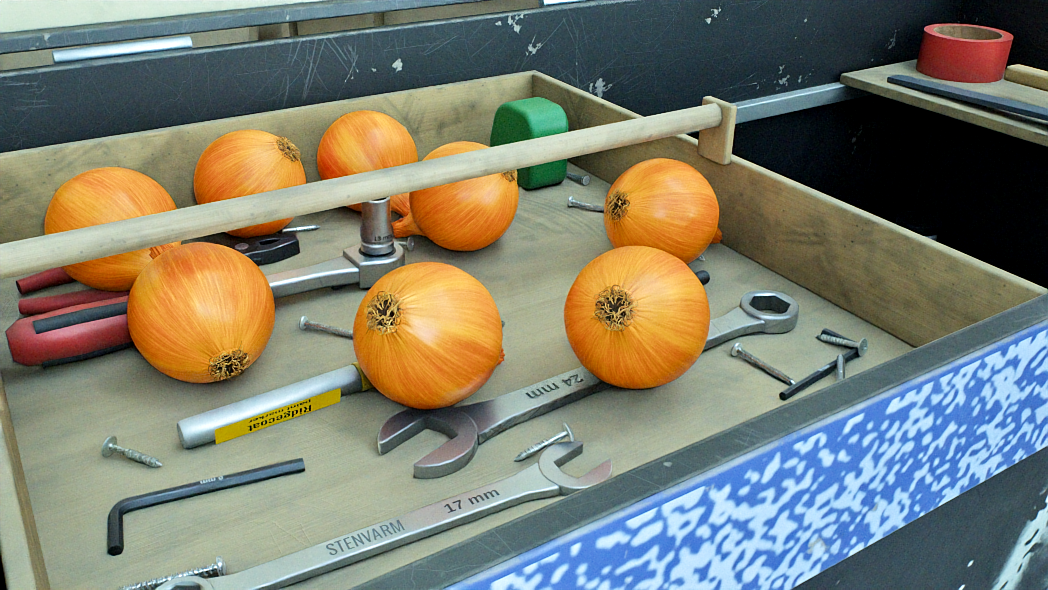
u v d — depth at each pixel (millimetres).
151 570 406
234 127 746
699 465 280
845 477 323
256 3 782
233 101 749
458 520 429
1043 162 1161
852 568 360
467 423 489
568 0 900
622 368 484
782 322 586
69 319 532
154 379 537
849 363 561
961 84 1090
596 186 809
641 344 473
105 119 702
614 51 935
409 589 235
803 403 309
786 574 329
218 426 479
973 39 1150
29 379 536
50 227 564
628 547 269
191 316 491
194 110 735
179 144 728
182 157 733
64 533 426
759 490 296
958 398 344
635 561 273
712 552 294
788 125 1121
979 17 1186
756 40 1035
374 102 803
